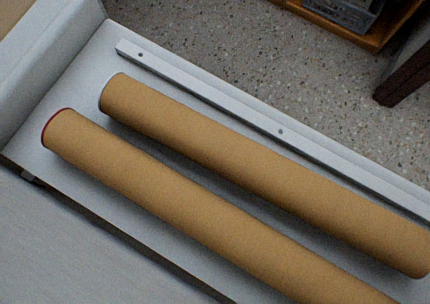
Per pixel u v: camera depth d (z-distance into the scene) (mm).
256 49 1956
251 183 402
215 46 1957
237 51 1950
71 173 449
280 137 453
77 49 492
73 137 401
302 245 394
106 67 492
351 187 451
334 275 368
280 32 1989
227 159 400
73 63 493
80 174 449
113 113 428
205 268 420
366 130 1834
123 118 426
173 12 2014
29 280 161
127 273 294
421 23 1788
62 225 326
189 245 427
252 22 2004
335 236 402
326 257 426
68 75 488
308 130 471
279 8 2033
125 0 2031
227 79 1902
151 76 489
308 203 388
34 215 297
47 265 195
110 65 493
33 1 520
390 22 1926
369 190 442
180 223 386
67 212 418
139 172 391
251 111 462
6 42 500
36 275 171
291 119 476
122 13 2006
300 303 376
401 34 1999
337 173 450
